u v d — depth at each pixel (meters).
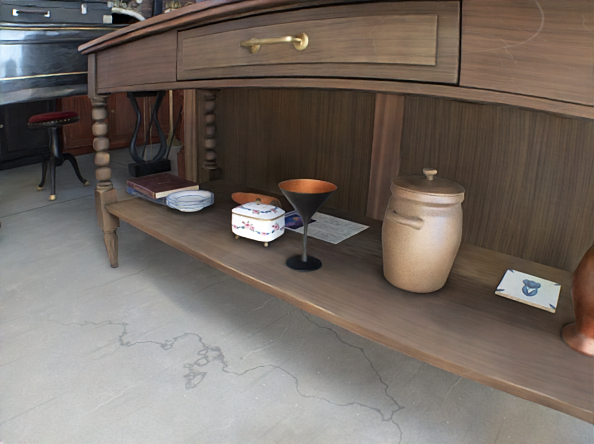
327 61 0.520
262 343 0.919
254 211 0.881
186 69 0.727
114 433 0.599
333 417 0.691
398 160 1.059
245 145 1.449
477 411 0.681
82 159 3.268
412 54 0.440
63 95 1.404
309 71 0.549
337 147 1.191
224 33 0.636
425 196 0.633
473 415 0.671
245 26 0.607
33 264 1.222
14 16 1.163
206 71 0.695
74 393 0.678
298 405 0.722
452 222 0.646
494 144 0.882
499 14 0.360
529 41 0.347
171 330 0.945
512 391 0.446
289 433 0.649
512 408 0.674
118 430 0.608
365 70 0.491
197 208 1.114
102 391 0.701
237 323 0.996
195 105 1.578
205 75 0.699
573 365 0.463
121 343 0.869
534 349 0.512
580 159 0.745
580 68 0.319
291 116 1.277
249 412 0.697
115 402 0.678
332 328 0.990
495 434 0.613
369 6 0.461
